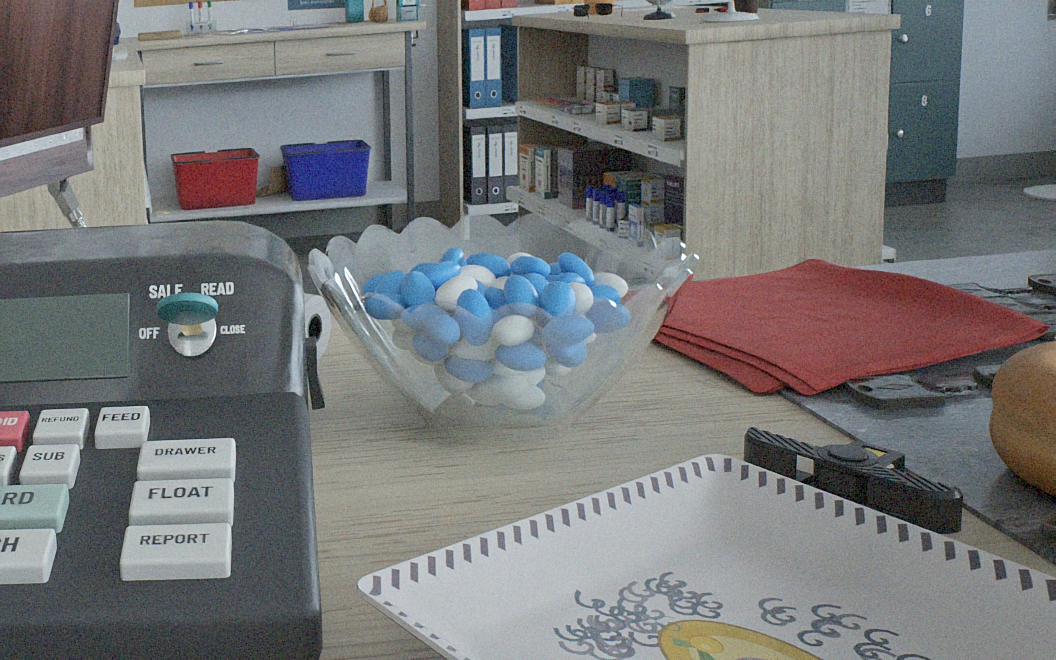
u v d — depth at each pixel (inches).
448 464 20.93
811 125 121.46
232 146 236.83
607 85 159.70
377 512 19.29
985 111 246.56
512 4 222.18
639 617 14.75
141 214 118.07
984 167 248.24
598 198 144.10
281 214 239.44
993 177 248.71
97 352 19.79
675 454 20.70
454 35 224.14
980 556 14.34
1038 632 13.39
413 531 18.57
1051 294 27.71
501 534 15.69
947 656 13.54
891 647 13.78
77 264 20.48
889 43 120.74
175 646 14.69
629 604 15.06
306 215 239.83
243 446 17.97
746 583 15.36
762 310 26.70
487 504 19.31
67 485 17.25
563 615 14.91
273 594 14.73
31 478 17.26
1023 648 13.38
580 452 21.05
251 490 16.87
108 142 116.78
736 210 122.26
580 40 169.73
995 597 13.92
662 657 13.90
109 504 16.82
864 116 121.71
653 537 16.28
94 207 117.64
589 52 169.65
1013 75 245.82
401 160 239.61
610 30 136.46
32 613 14.83
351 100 237.11
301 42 213.99
